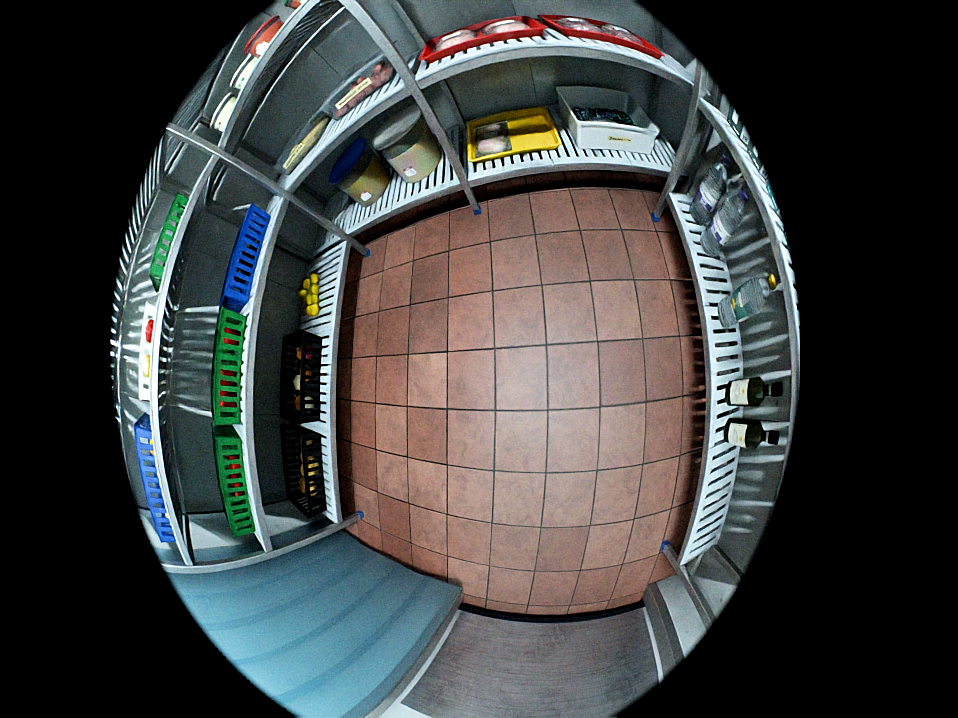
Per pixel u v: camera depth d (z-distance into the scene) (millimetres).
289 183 620
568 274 762
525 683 235
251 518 471
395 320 1057
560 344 752
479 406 843
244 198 674
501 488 764
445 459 869
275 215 612
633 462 573
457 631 543
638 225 642
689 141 188
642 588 396
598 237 720
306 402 862
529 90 632
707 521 227
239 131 376
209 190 349
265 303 929
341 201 1140
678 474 463
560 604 558
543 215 825
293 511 945
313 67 375
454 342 917
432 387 932
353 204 1065
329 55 355
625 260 666
